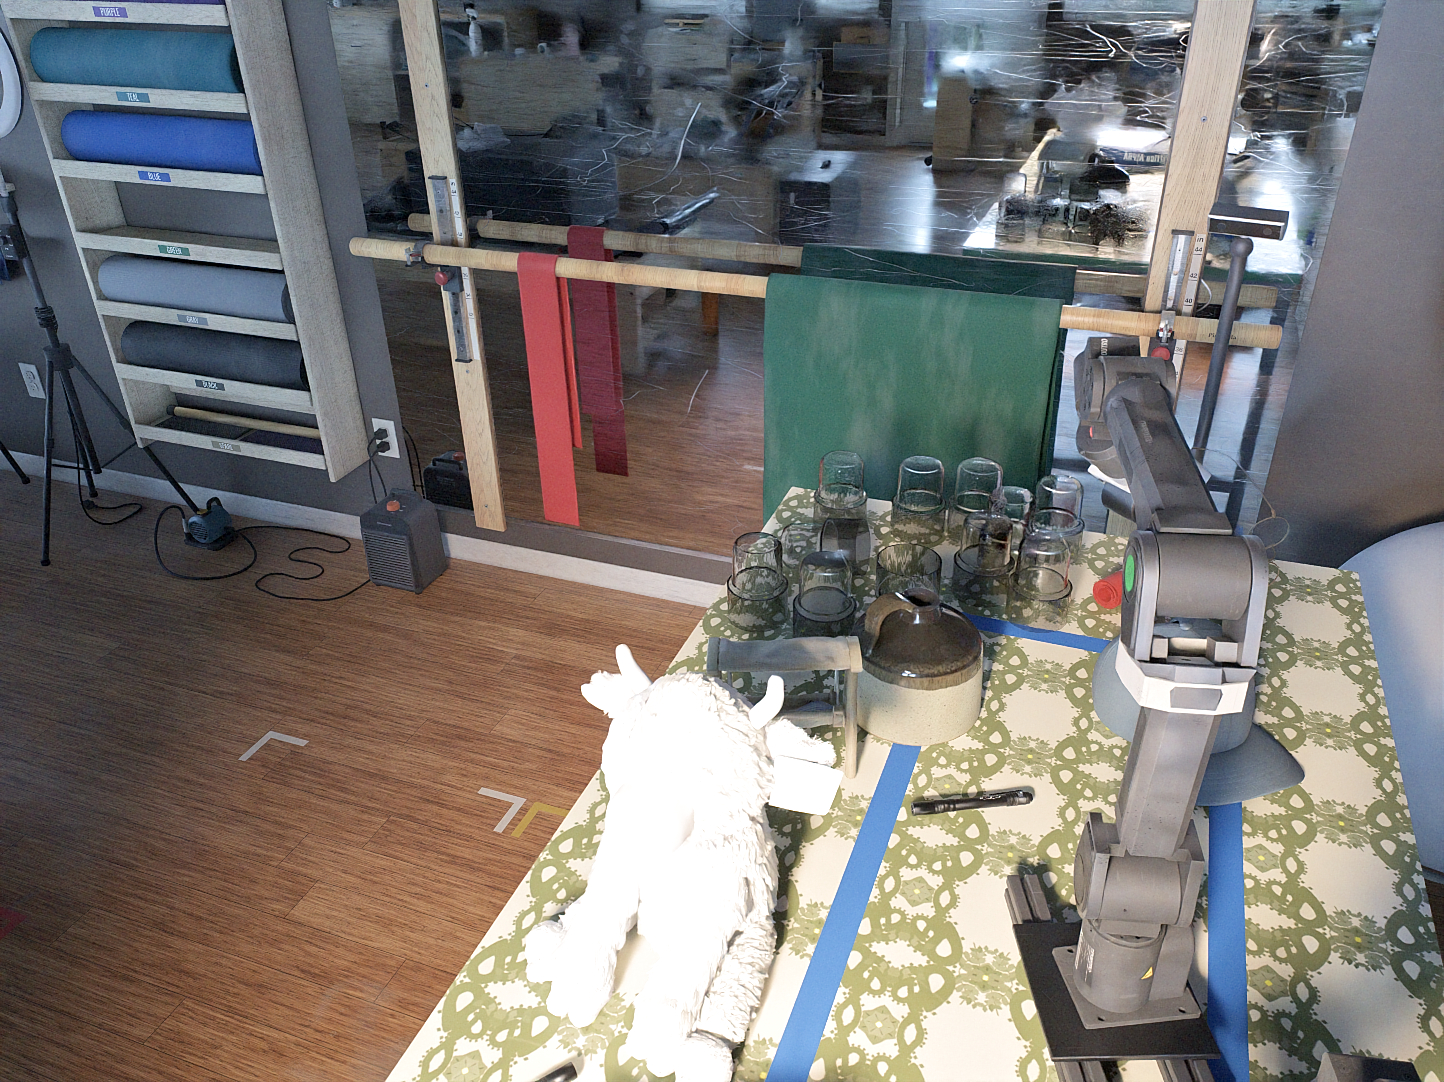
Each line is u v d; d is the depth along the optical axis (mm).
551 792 2443
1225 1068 957
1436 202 2036
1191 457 884
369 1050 1909
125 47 2697
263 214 2982
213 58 2612
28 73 2833
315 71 2724
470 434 3059
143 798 2451
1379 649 1923
